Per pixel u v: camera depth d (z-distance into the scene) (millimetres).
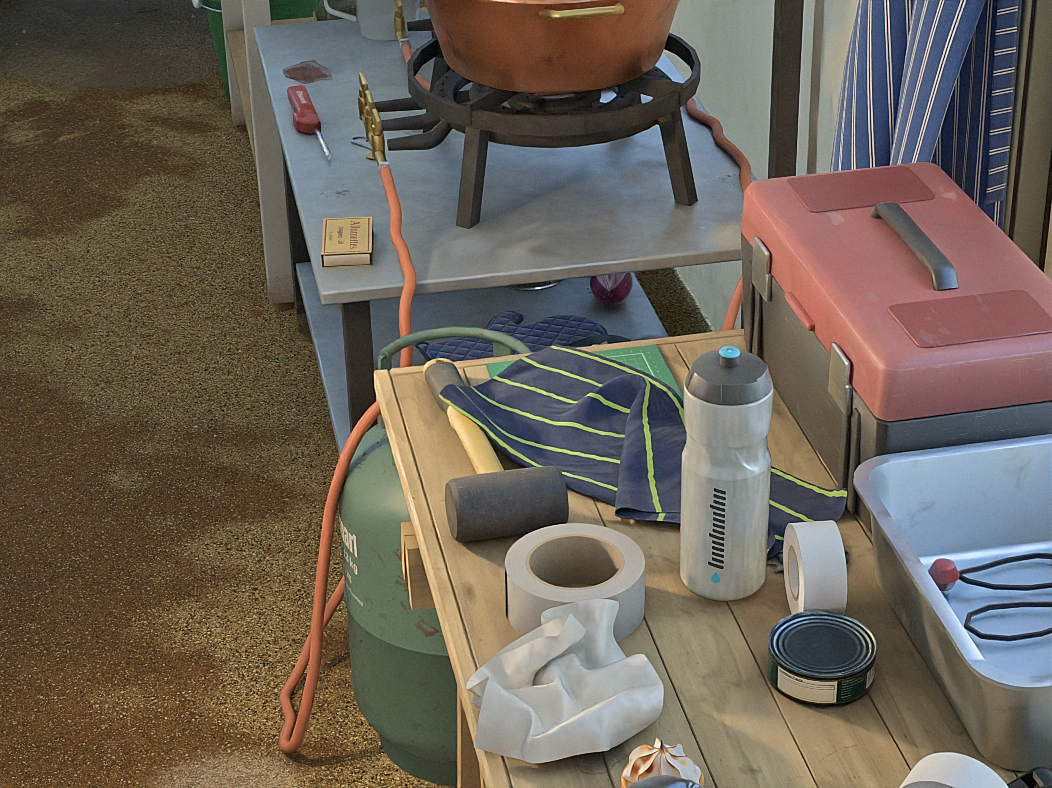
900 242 1942
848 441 1854
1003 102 2196
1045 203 2284
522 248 2773
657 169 2989
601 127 2759
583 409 2015
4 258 4120
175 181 4427
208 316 3886
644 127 2839
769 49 3285
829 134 3040
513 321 3452
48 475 3409
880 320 1809
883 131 2265
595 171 2987
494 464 1896
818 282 1891
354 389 2780
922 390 1760
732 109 3527
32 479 3400
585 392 2063
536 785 1563
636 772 1528
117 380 3681
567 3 2675
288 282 3862
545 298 3568
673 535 1850
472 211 2822
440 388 2035
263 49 3448
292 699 2885
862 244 1940
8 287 4008
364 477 2561
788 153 2736
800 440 1986
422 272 2718
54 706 2883
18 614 3074
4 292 3990
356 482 2566
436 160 3034
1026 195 2274
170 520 3285
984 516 1797
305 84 3307
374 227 2840
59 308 3927
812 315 1908
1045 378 1781
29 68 5029
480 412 1991
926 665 1679
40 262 4101
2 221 4271
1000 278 1874
